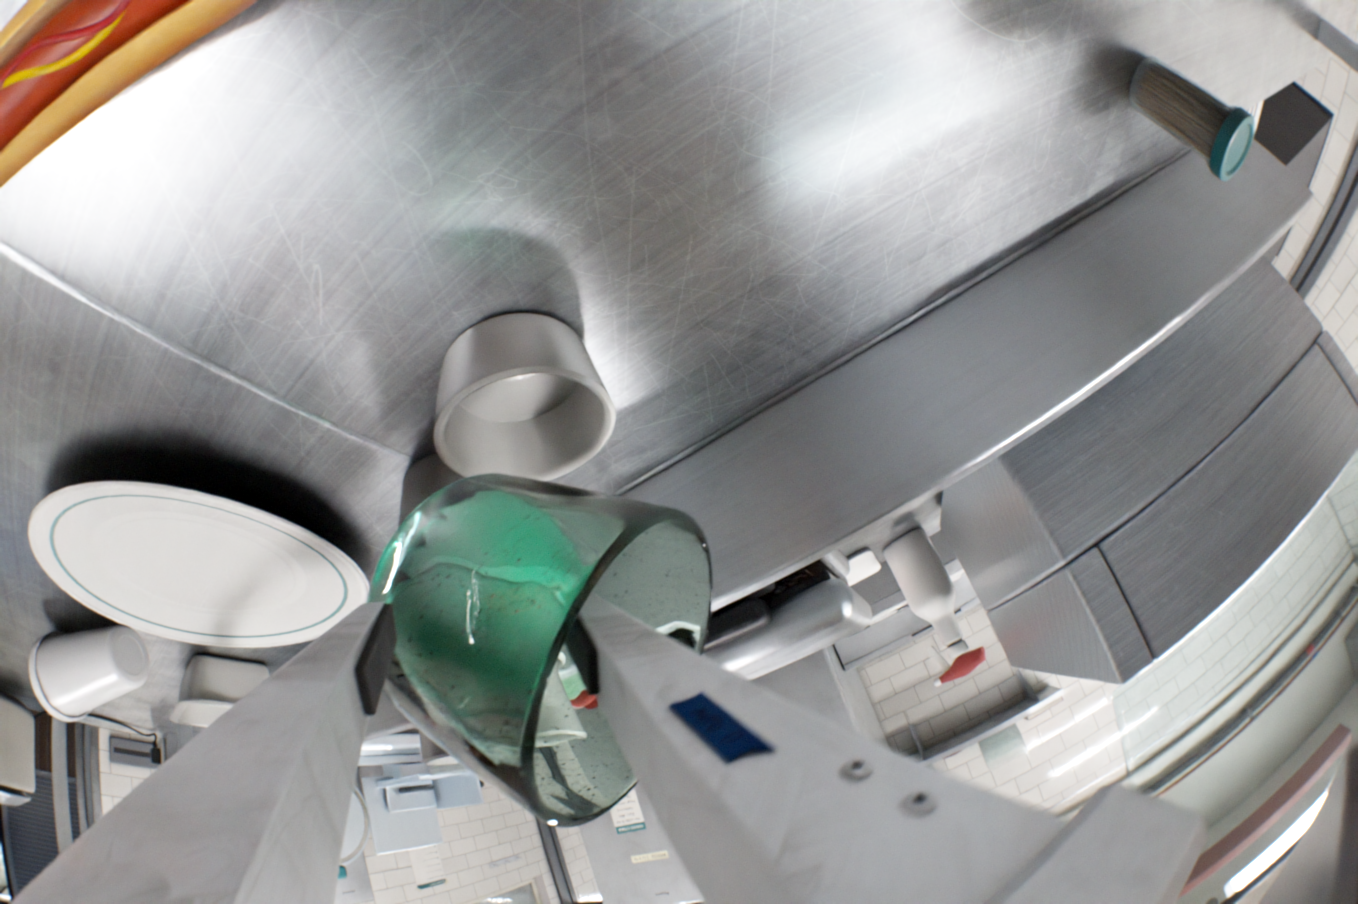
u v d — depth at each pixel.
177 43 0.057
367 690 0.067
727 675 0.064
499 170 0.148
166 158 0.092
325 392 0.197
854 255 0.227
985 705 1.960
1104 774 1.475
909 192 0.200
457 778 1.004
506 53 0.116
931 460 0.251
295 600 0.327
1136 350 0.200
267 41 0.083
